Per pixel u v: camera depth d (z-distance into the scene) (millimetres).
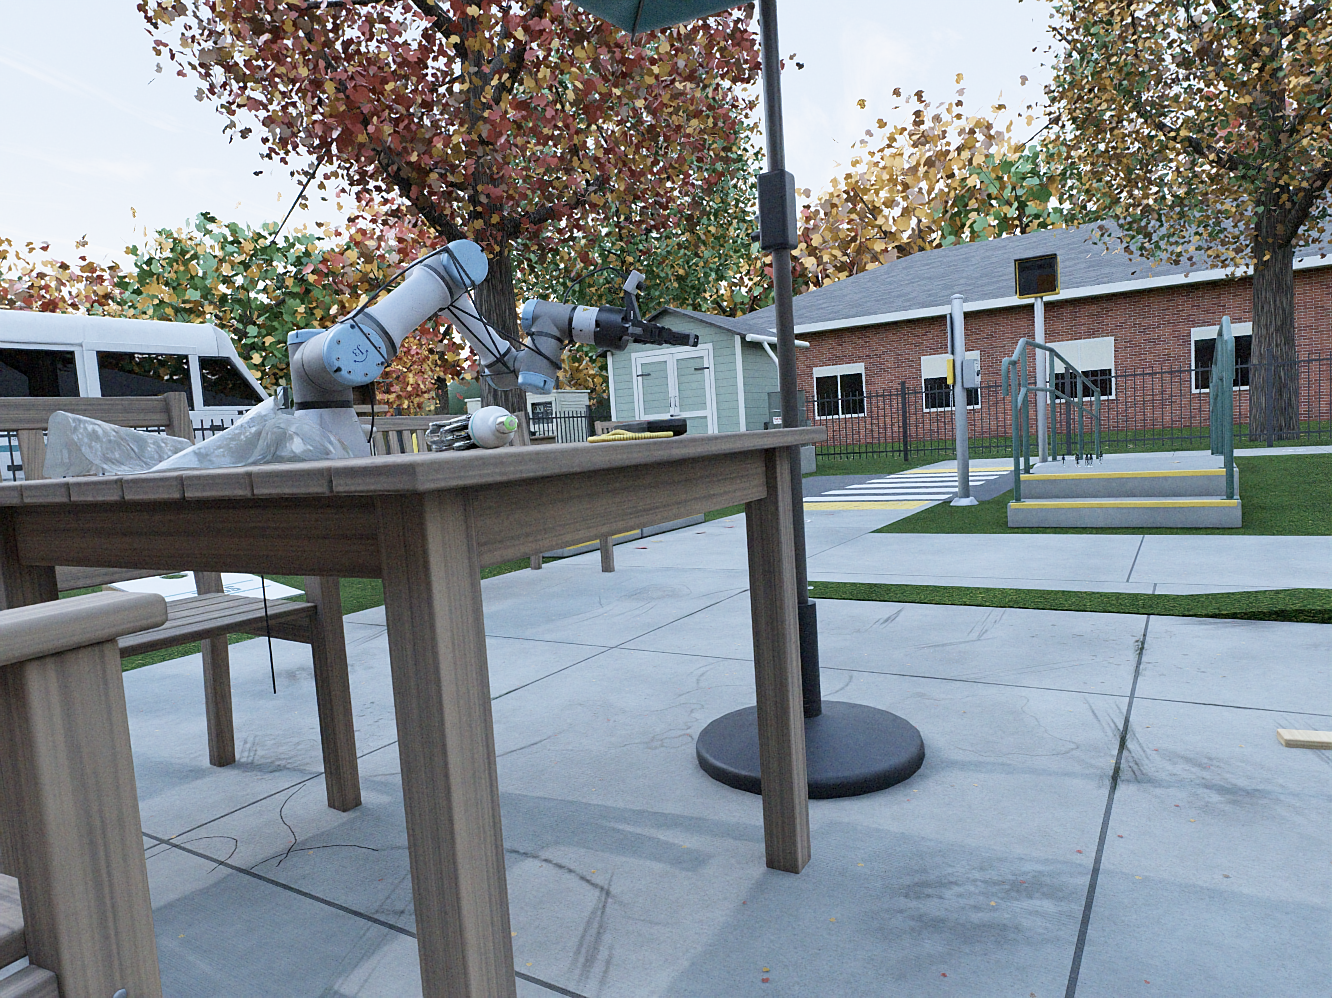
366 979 1181
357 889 1427
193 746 2207
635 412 13669
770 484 1329
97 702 560
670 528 6311
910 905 1271
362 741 2158
